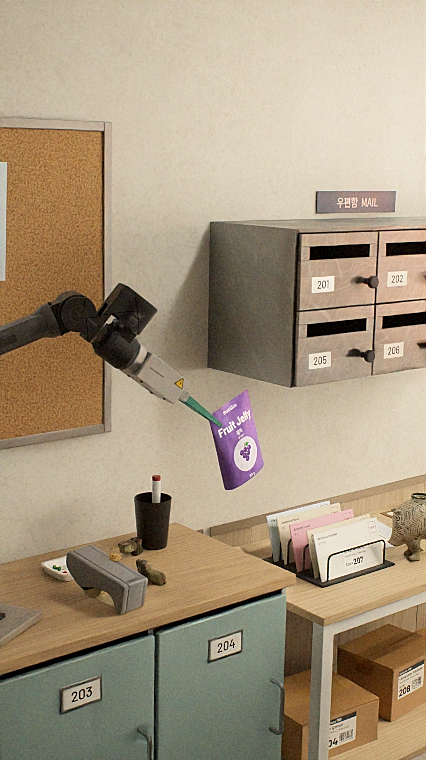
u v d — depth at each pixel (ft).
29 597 6.336
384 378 8.866
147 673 6.162
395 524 7.860
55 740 5.829
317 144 7.987
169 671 6.265
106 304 5.818
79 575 6.291
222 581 6.636
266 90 7.601
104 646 6.567
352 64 8.080
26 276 6.596
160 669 6.219
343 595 7.239
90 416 7.054
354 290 7.197
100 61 6.731
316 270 6.948
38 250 6.619
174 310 7.404
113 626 5.966
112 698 6.031
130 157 6.983
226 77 7.364
